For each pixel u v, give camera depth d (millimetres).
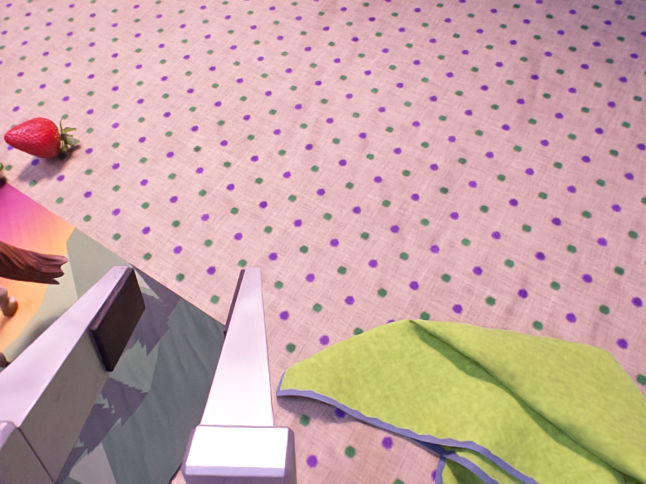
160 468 285
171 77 450
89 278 350
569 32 444
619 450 239
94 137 420
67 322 138
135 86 447
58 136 393
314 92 428
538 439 267
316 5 486
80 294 344
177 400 304
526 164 376
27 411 111
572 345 293
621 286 324
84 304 145
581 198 358
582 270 331
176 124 421
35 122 381
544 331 312
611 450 241
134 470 286
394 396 296
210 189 385
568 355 286
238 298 148
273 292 338
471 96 414
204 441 99
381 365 306
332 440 289
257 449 98
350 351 310
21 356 126
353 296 333
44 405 116
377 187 375
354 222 361
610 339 307
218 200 379
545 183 367
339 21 472
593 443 247
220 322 327
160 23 489
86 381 137
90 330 139
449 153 386
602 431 246
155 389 308
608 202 355
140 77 452
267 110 422
